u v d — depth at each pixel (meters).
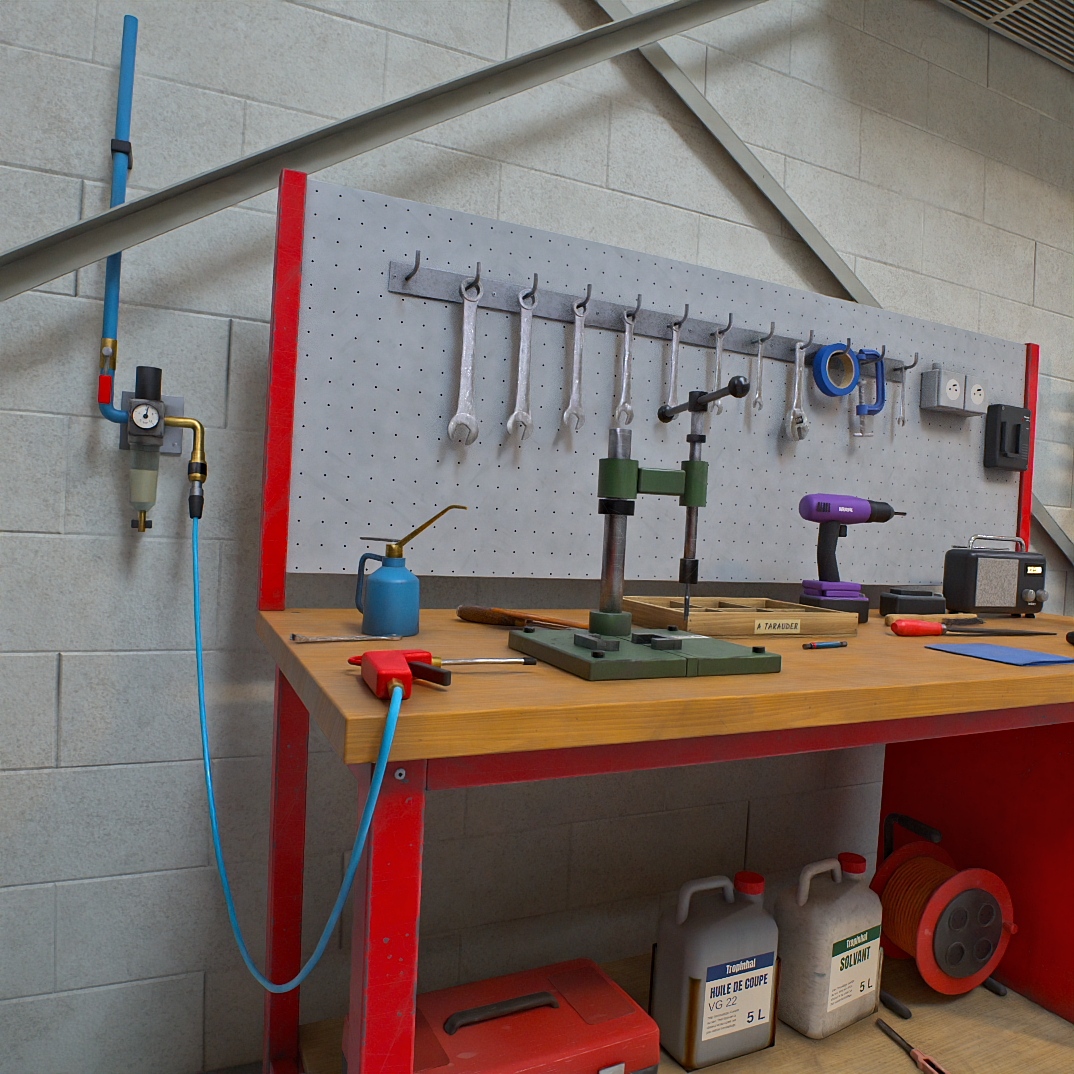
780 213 1.934
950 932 1.407
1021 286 2.338
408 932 0.692
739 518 1.653
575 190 1.695
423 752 0.660
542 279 1.441
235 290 1.416
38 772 1.314
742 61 1.870
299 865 1.250
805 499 1.530
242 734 1.453
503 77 1.493
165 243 1.364
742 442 1.648
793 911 1.370
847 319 1.760
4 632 1.286
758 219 1.905
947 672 1.001
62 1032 1.340
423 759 0.692
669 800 1.864
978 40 2.225
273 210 1.438
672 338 1.527
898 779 1.771
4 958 1.300
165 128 1.355
